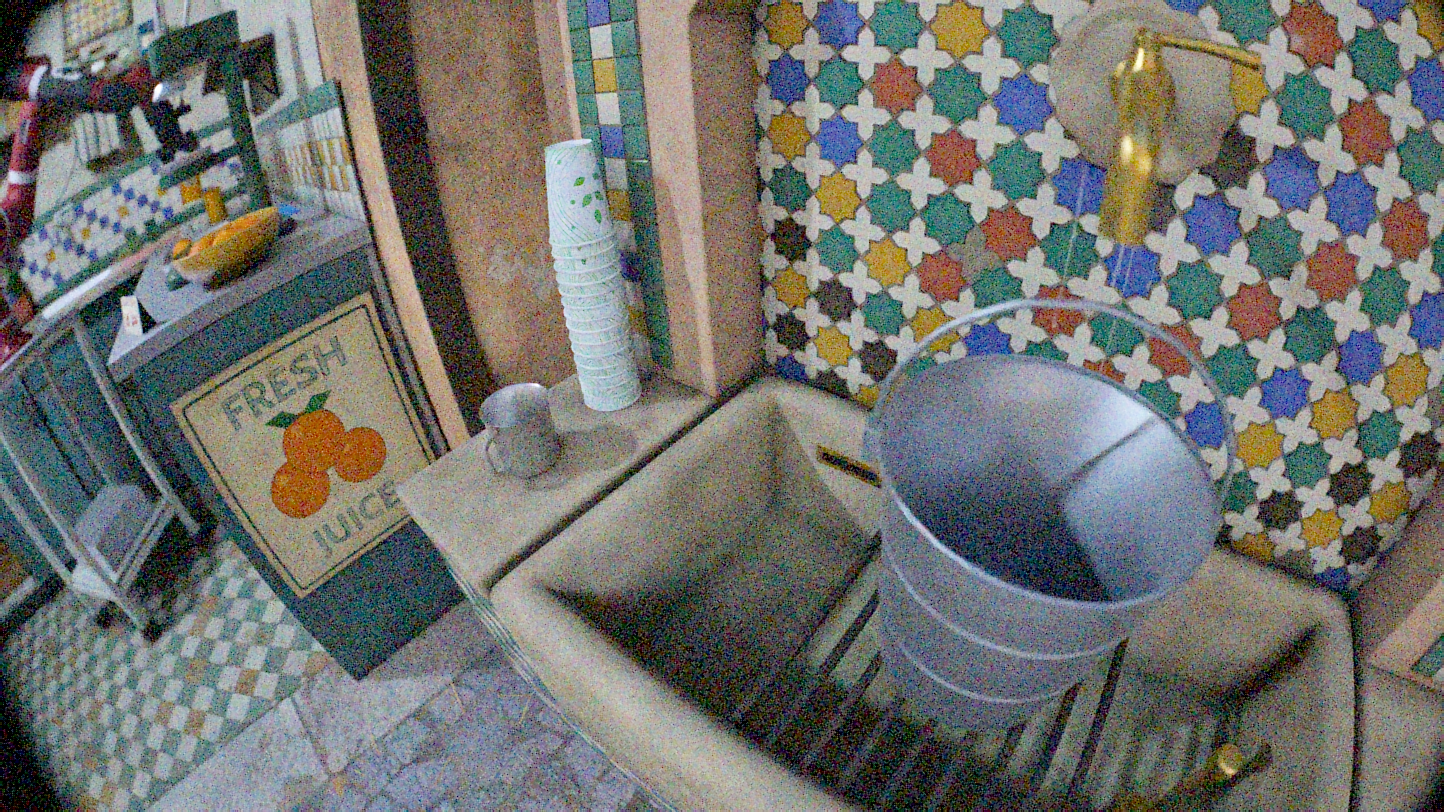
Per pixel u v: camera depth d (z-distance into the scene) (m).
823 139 0.577
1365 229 0.265
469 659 1.054
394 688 0.974
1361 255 0.275
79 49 0.788
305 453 0.787
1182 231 0.390
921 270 0.585
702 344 0.705
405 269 0.767
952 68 0.455
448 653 1.062
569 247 0.601
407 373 0.930
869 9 0.468
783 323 0.746
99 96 0.557
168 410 0.566
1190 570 0.246
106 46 0.895
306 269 0.713
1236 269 0.369
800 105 0.572
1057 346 0.524
